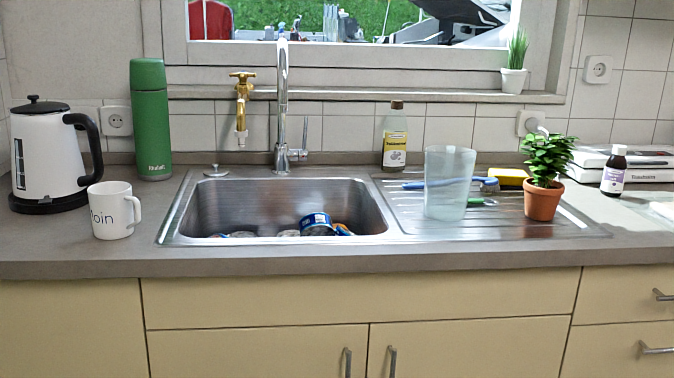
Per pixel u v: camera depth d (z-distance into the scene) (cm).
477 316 111.9
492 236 108.7
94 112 141.9
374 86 158.2
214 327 105.8
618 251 105.8
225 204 140.7
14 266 92.8
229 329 106.4
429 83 159.7
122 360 106.0
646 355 121.1
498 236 108.8
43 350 103.3
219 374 109.6
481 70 161.6
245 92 137.9
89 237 102.7
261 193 141.1
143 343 105.2
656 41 154.9
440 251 101.9
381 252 100.8
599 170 143.1
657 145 156.6
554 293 112.2
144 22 145.2
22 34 136.1
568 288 112.2
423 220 117.5
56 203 113.7
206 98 144.4
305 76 155.0
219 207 140.8
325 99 148.0
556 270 110.4
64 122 112.5
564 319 114.8
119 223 101.3
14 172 112.1
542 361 118.0
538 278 110.5
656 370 123.1
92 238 102.4
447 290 108.9
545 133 160.6
